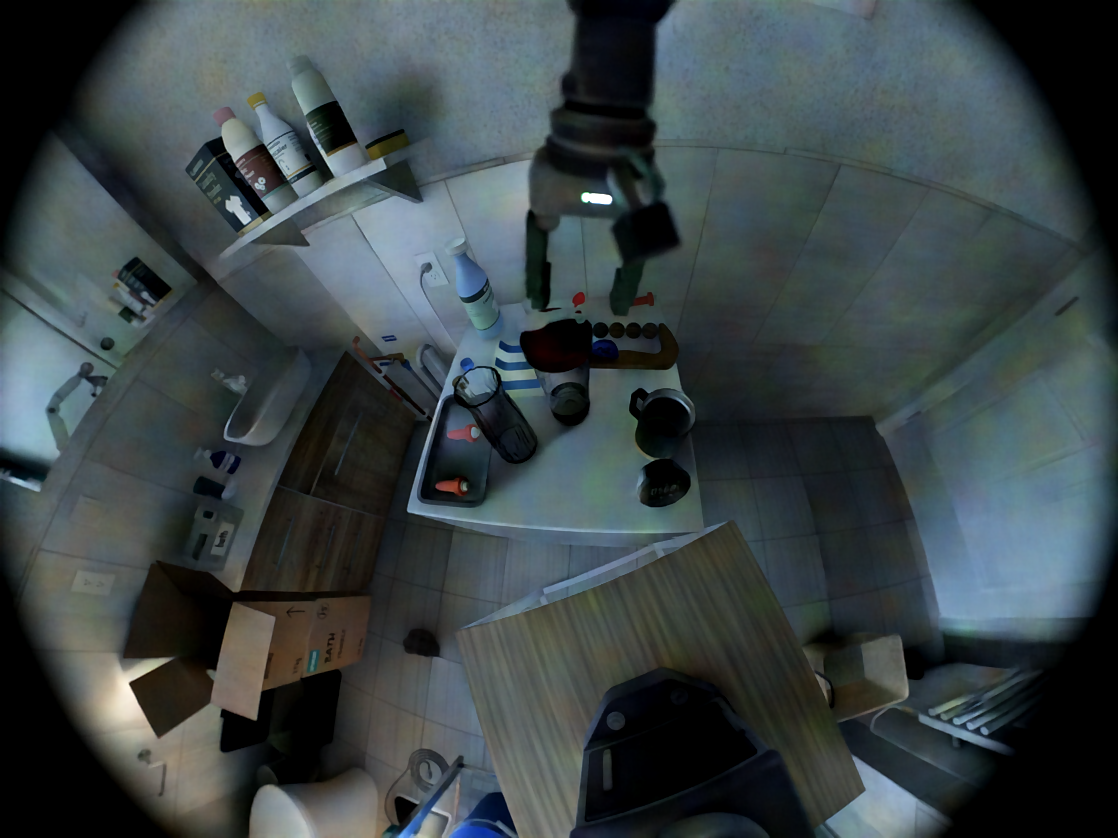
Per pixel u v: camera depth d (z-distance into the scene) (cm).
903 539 79.6
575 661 33.1
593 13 6.5
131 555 37.0
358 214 55.3
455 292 78.3
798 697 23.4
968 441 59.3
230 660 41.3
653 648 32.5
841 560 85.1
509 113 38.8
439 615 103.1
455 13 23.8
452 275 72.9
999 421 46.5
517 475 47.9
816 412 118.8
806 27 18.3
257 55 21.4
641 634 33.9
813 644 69.7
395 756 67.4
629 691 27.3
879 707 40.5
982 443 53.1
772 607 31.7
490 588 108.0
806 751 18.5
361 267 69.5
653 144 41.3
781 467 114.1
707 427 133.0
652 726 22.5
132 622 31.0
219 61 19.2
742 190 45.4
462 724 76.2
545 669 32.9
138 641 29.9
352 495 104.1
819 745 18.4
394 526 129.2
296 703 72.8
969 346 57.8
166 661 36.0
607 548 110.9
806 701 22.7
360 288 76.5
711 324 80.3
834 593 79.1
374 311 85.5
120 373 39.6
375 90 32.9
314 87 22.5
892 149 27.9
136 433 44.2
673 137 39.9
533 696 30.8
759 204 46.9
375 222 57.7
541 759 25.2
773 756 11.3
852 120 27.3
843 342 75.9
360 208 54.1
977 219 28.1
